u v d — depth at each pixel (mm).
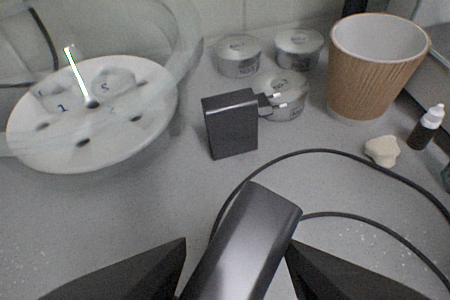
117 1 472
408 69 314
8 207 355
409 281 276
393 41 370
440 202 317
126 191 358
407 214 317
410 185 336
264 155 379
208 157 383
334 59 343
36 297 289
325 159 369
